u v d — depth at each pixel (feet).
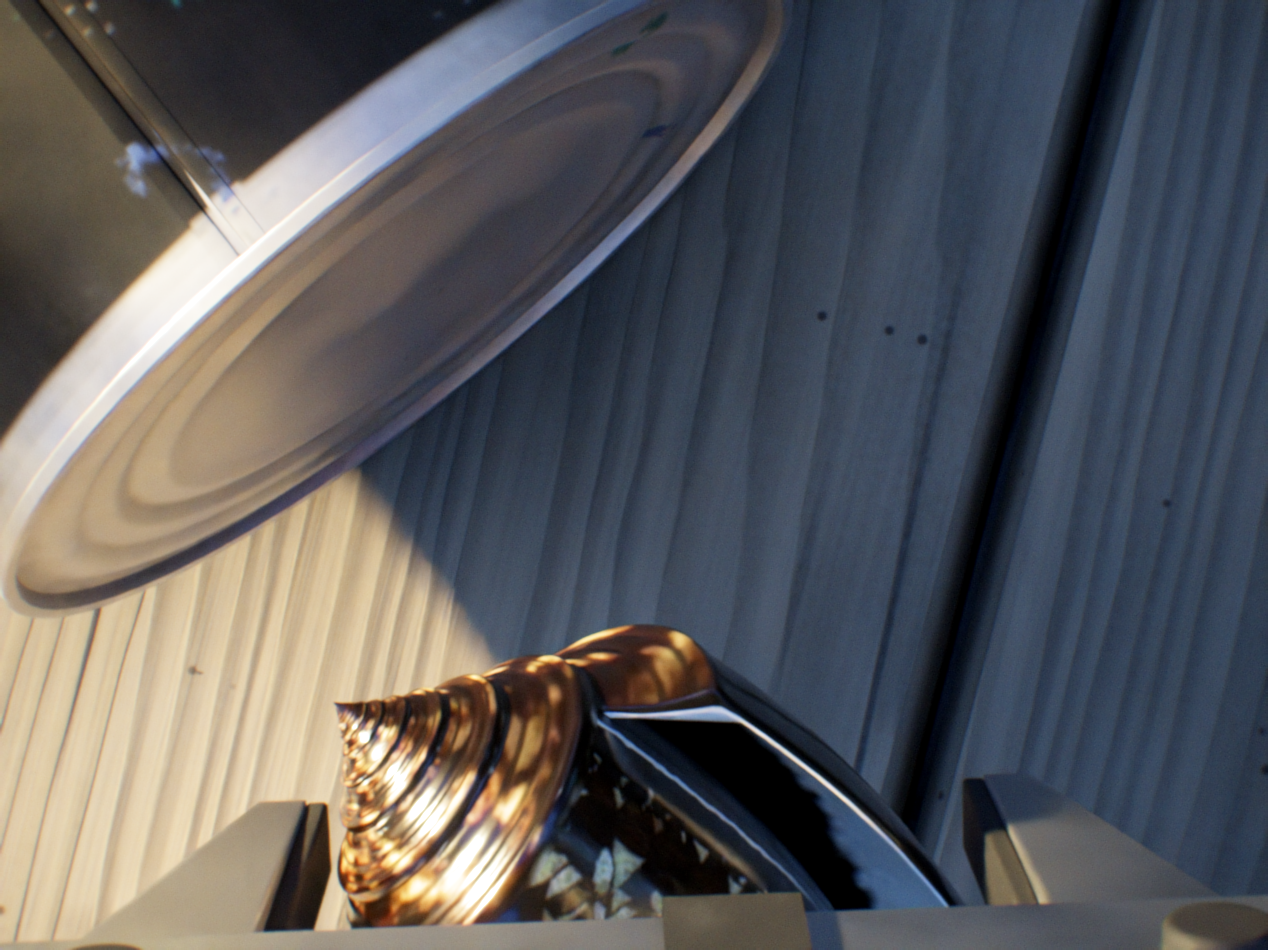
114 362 0.754
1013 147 1.033
